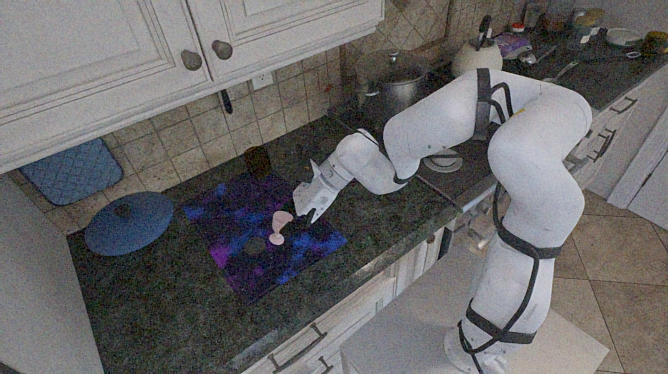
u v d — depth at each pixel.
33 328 0.616
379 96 1.178
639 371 1.567
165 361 0.803
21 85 0.561
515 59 1.582
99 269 0.987
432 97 0.529
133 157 1.070
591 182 2.213
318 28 0.821
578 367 0.809
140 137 1.053
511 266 0.515
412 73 1.148
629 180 2.080
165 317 0.877
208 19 0.672
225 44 0.678
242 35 0.727
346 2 0.830
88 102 0.624
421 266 1.225
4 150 0.590
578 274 1.907
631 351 1.626
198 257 0.996
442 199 1.094
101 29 0.580
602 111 1.549
